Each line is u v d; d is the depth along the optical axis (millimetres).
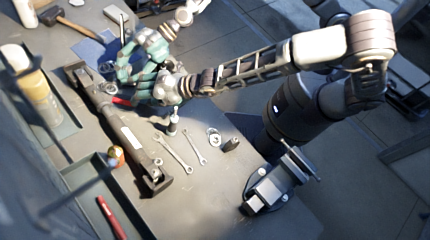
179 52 2529
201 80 838
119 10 1310
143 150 948
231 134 1149
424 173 2249
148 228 675
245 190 1016
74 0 1289
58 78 1074
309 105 1190
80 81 1010
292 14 3361
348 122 2632
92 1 1341
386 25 544
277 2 3413
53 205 175
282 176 979
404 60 2617
